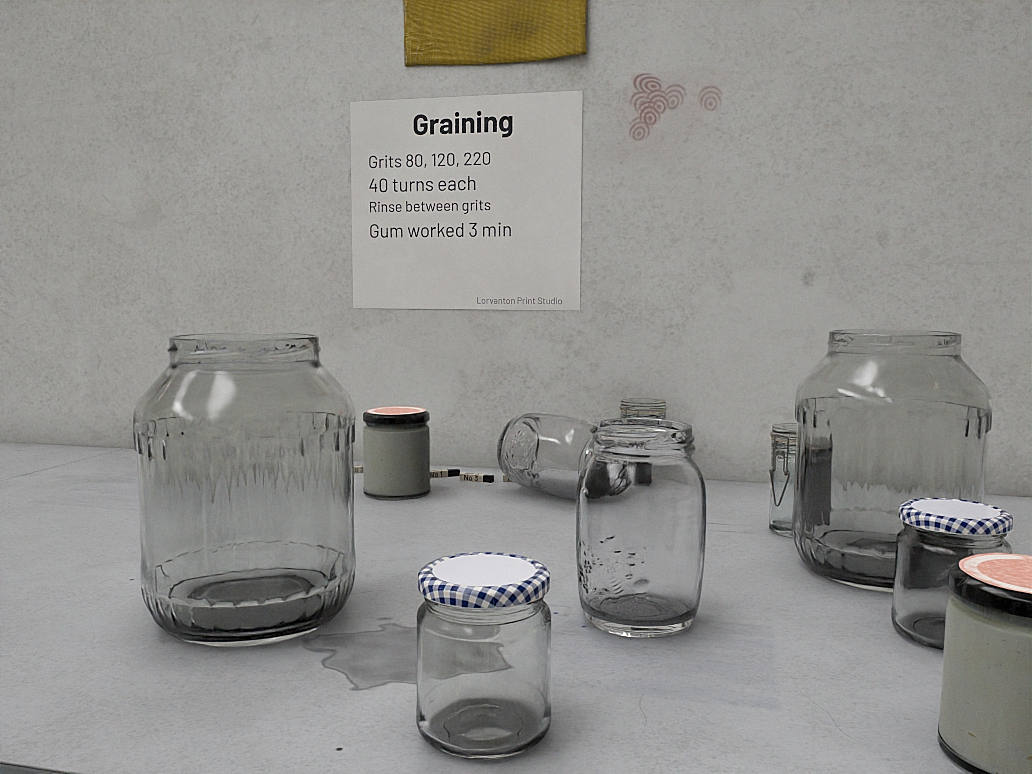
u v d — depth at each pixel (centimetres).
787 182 102.6
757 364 105.5
